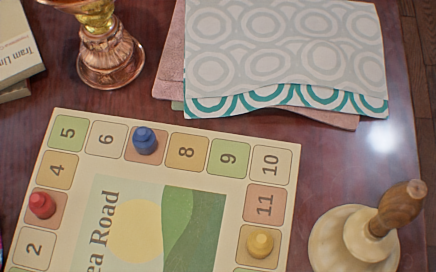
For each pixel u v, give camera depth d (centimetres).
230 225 43.7
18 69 47.9
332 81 47.9
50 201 42.9
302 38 50.4
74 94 49.9
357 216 38.6
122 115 48.9
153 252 42.7
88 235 43.3
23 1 55.5
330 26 51.8
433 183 104.8
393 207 30.1
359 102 48.2
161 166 46.1
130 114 48.9
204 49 50.8
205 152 46.7
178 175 45.7
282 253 42.6
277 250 42.7
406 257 42.6
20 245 42.8
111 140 47.3
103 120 48.2
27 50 48.9
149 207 44.4
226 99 48.6
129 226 43.7
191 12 52.4
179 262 42.3
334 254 40.2
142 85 50.3
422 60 118.7
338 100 47.9
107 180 45.5
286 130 48.0
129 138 47.3
